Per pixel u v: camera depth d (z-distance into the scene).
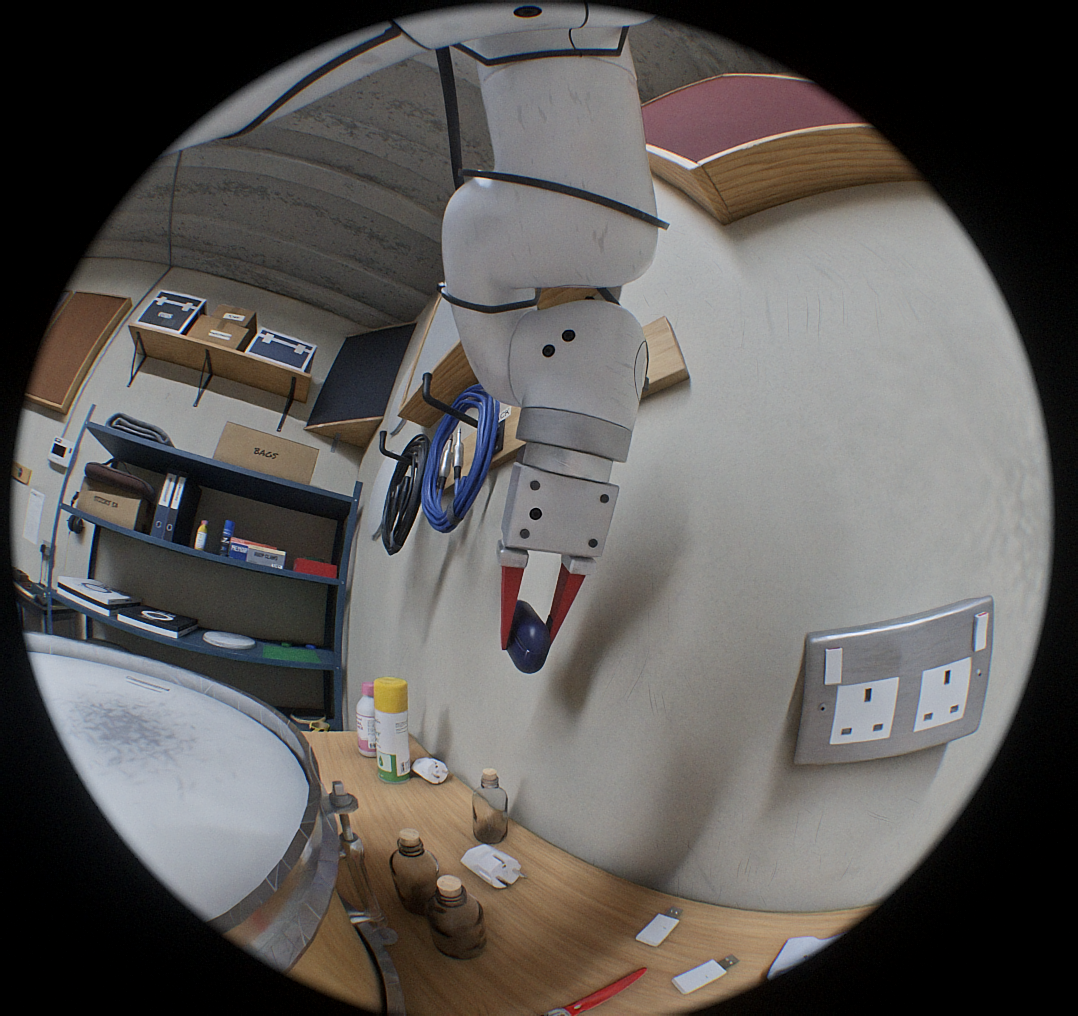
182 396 0.884
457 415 0.408
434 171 0.799
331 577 1.221
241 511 1.164
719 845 0.120
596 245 0.100
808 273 0.155
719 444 0.228
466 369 0.573
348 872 0.112
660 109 0.229
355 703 0.917
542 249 0.107
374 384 1.544
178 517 0.722
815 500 0.161
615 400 0.162
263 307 1.243
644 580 0.258
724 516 0.216
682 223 0.282
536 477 0.184
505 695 0.351
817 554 0.154
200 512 0.981
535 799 0.269
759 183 0.143
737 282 0.221
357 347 1.669
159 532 0.628
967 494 0.055
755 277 0.204
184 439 0.915
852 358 0.135
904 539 0.101
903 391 0.100
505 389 0.192
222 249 0.761
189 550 0.679
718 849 0.119
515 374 0.179
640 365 0.164
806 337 0.168
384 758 0.312
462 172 0.085
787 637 0.157
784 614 0.163
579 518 0.196
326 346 1.609
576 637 0.297
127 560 0.588
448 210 0.105
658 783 0.186
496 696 0.363
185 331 0.715
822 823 0.071
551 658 0.313
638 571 0.264
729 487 0.216
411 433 0.924
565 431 0.164
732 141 0.116
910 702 0.054
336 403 1.522
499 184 0.085
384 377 1.555
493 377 0.187
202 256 0.678
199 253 0.648
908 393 0.096
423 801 0.273
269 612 1.187
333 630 1.421
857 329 0.126
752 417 0.208
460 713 0.413
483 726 0.367
